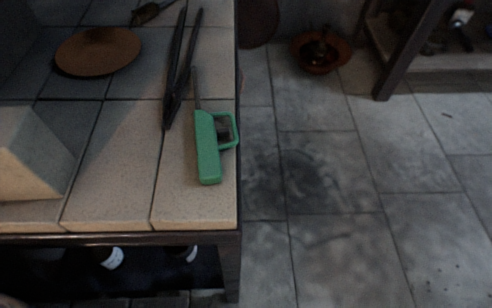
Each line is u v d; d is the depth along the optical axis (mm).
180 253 783
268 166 1349
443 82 1722
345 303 1015
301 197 1257
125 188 380
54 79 503
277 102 1600
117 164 402
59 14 630
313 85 1688
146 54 551
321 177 1319
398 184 1303
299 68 1778
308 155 1390
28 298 792
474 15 1753
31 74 512
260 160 1369
